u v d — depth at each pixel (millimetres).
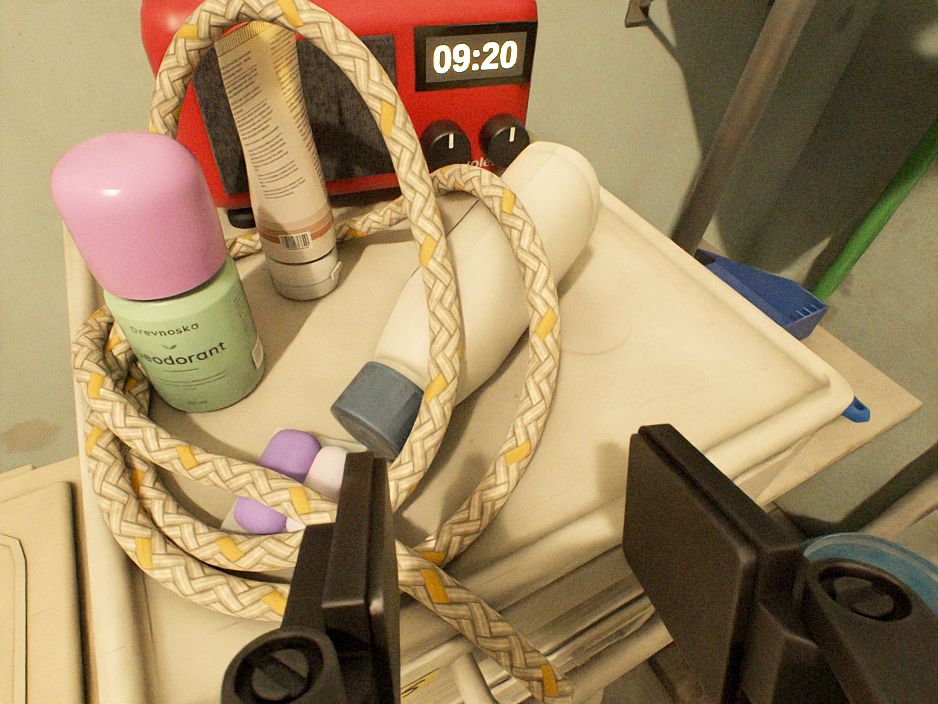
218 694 160
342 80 271
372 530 79
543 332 196
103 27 320
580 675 213
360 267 301
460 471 217
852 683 57
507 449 196
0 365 426
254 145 213
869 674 55
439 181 245
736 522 76
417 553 169
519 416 197
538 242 201
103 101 344
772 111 680
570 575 220
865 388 604
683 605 89
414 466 185
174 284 182
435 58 279
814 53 644
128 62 337
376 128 294
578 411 241
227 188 290
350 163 303
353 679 63
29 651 314
